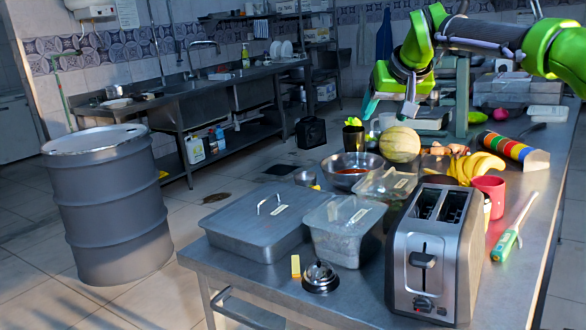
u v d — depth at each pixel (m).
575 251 2.360
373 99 0.732
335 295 0.865
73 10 3.382
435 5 0.589
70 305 2.394
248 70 4.942
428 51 0.616
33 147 5.583
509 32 0.468
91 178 2.326
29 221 3.603
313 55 6.486
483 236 0.882
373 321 0.782
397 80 0.676
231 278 0.988
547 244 0.960
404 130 1.482
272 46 5.195
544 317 1.914
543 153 1.336
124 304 2.348
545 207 1.116
